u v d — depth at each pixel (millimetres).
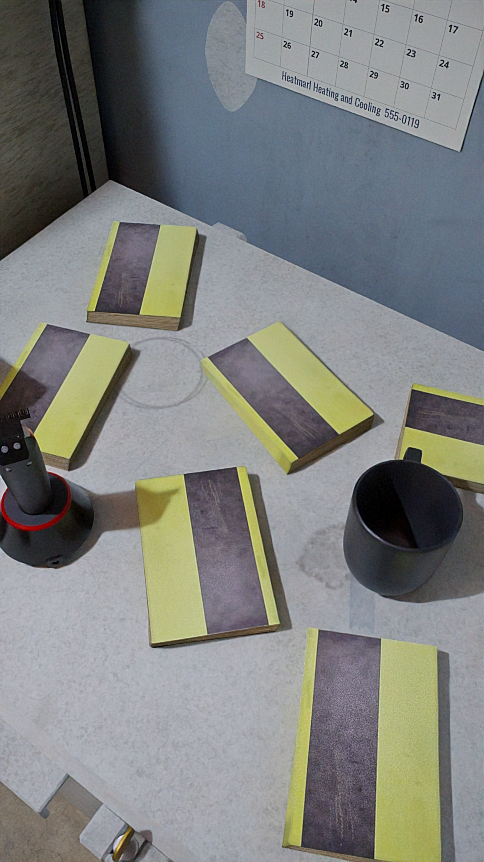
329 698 576
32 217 1011
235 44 858
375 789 537
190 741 573
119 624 629
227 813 543
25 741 586
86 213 962
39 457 572
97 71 1018
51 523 631
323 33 782
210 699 592
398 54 749
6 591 646
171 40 908
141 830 545
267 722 582
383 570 586
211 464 729
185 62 919
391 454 739
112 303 835
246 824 539
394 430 757
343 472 725
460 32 700
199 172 1035
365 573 606
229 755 567
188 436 749
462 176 802
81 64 952
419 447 721
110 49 977
